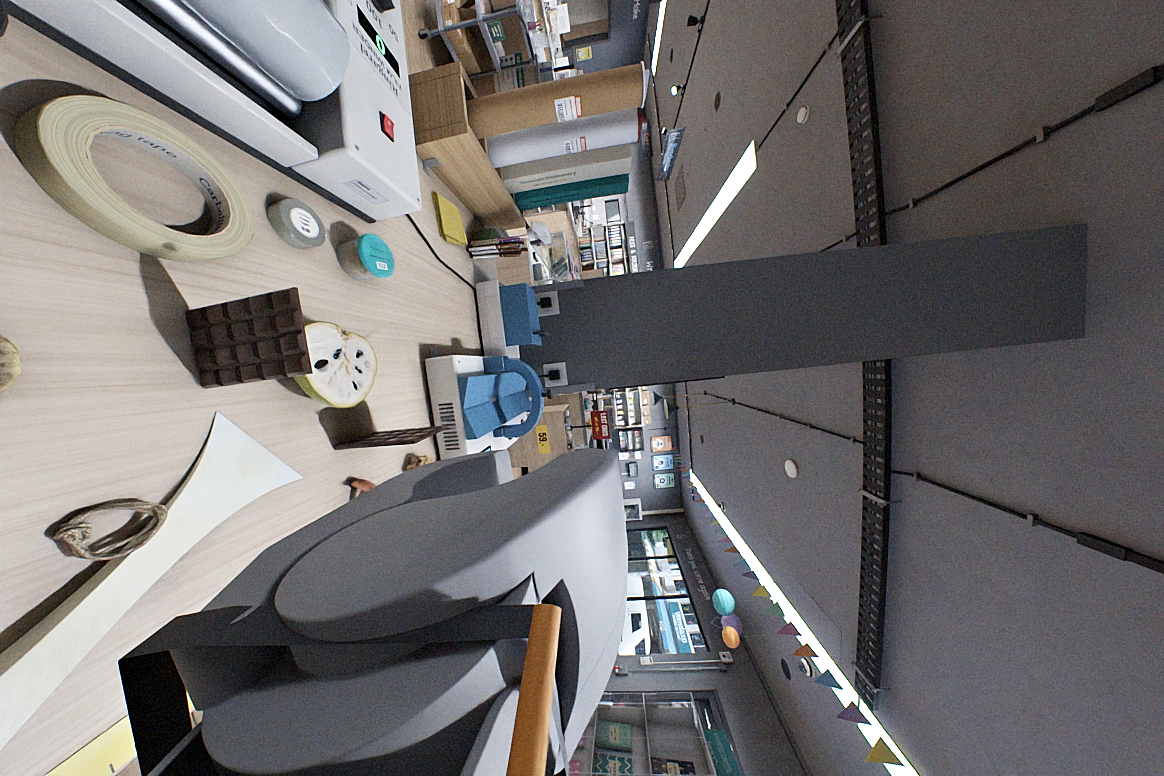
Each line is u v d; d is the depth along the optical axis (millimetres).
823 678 1983
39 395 146
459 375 519
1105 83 736
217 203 229
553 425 2813
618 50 6145
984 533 1159
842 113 1634
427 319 549
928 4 1122
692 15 3493
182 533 191
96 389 166
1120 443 787
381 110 329
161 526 179
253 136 244
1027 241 832
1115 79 719
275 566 56
